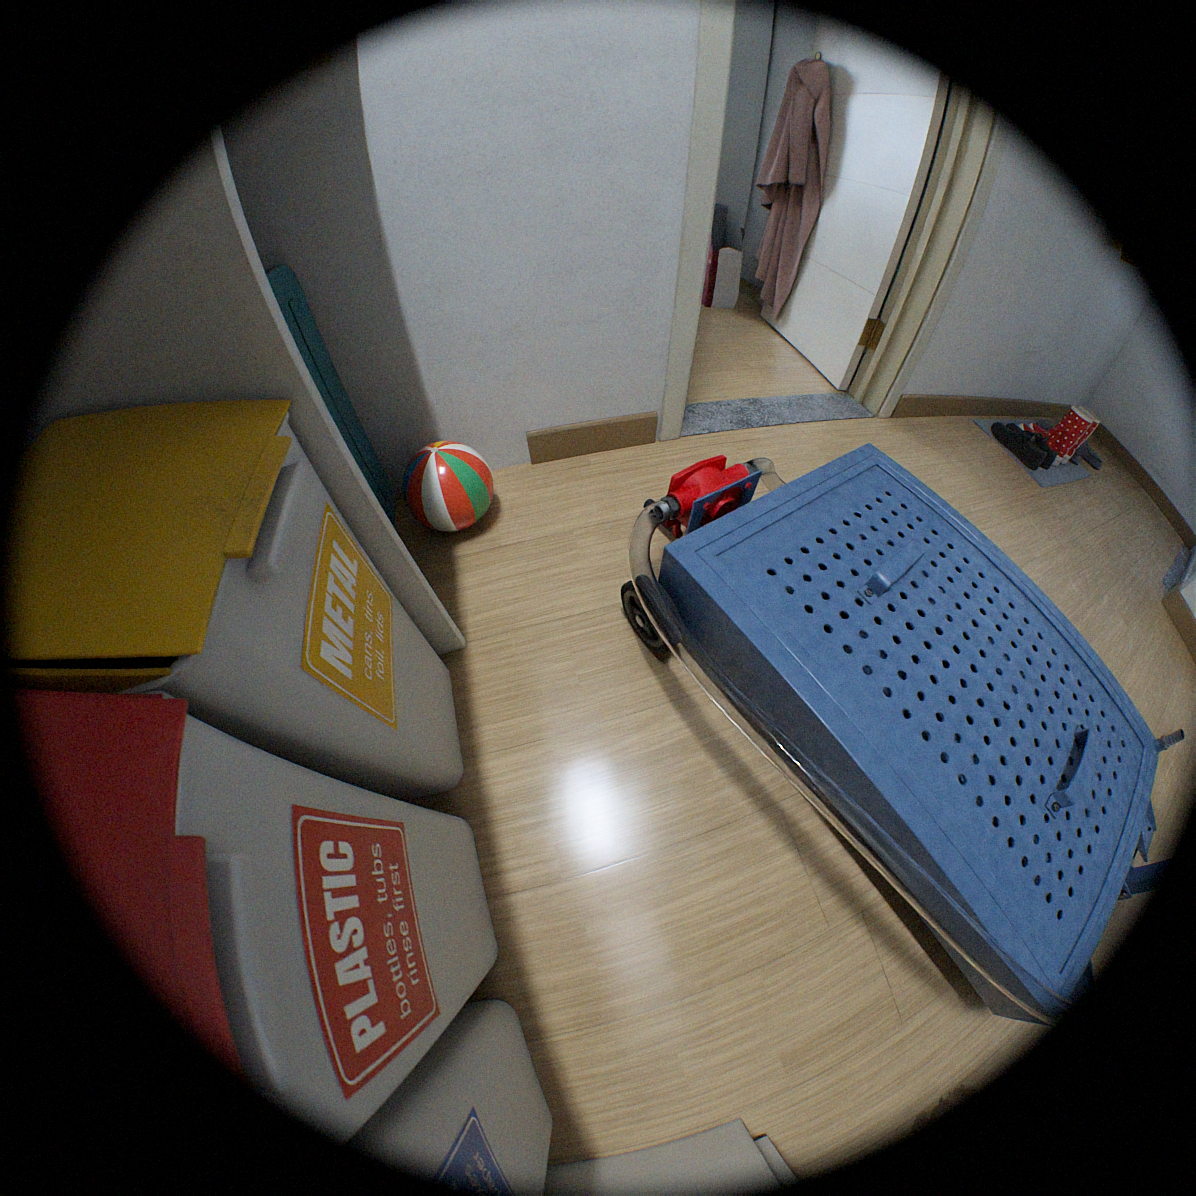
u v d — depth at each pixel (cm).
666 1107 27.8
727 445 94.7
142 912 6.2
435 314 56.9
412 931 23.2
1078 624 66.4
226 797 12.3
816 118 71.1
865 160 69.4
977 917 25.9
